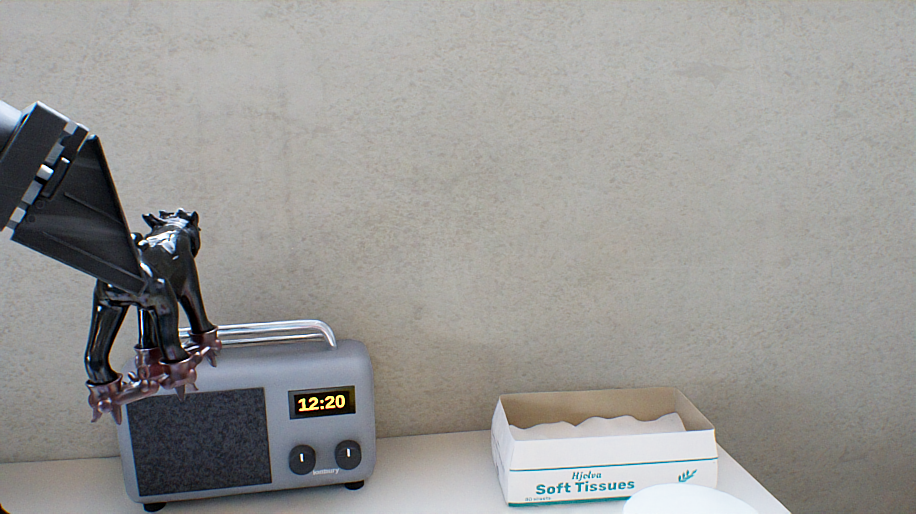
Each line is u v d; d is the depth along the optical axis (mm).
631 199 798
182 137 700
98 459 760
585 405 781
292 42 695
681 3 750
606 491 680
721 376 878
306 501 686
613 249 809
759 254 844
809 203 838
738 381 885
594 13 738
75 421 755
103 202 390
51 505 671
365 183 743
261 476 664
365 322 782
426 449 789
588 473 673
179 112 694
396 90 724
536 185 775
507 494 673
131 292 404
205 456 647
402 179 748
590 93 759
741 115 794
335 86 713
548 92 751
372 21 703
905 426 953
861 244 865
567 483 673
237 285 747
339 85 713
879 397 931
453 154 751
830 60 796
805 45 786
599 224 799
